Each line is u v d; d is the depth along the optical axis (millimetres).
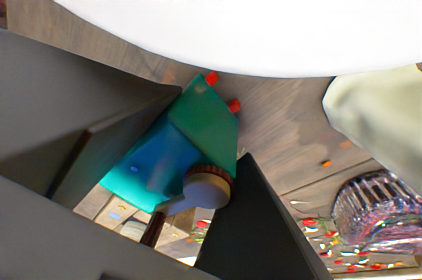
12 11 111
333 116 111
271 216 62
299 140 143
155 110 51
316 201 195
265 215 64
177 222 165
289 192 195
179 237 174
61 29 114
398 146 67
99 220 182
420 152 58
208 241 79
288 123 135
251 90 122
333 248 269
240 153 164
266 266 52
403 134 64
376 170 150
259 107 130
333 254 285
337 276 340
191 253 409
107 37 113
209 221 266
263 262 53
